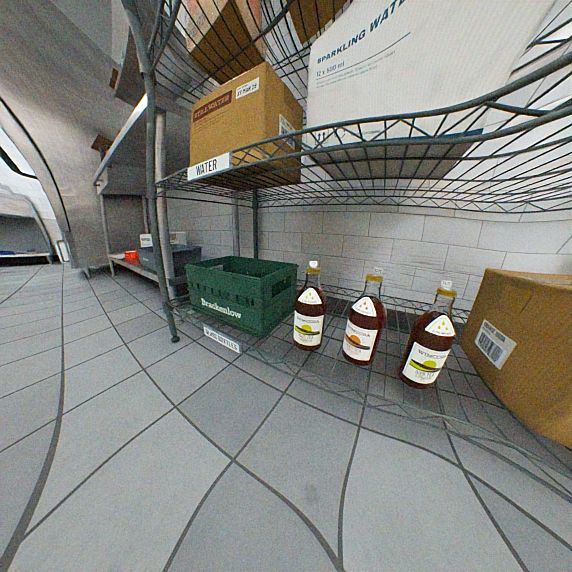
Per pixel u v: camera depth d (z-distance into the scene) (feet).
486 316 0.867
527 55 1.165
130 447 0.812
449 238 1.725
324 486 0.722
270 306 1.269
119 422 0.935
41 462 0.772
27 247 6.059
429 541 0.593
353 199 2.097
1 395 1.086
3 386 1.144
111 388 1.181
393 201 1.952
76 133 3.273
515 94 1.199
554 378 0.528
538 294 0.594
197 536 0.573
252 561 0.538
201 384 1.418
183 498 0.650
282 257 2.983
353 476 0.760
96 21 4.177
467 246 1.636
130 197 4.756
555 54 1.131
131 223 4.974
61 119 3.111
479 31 0.494
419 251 1.936
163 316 2.530
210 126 1.214
